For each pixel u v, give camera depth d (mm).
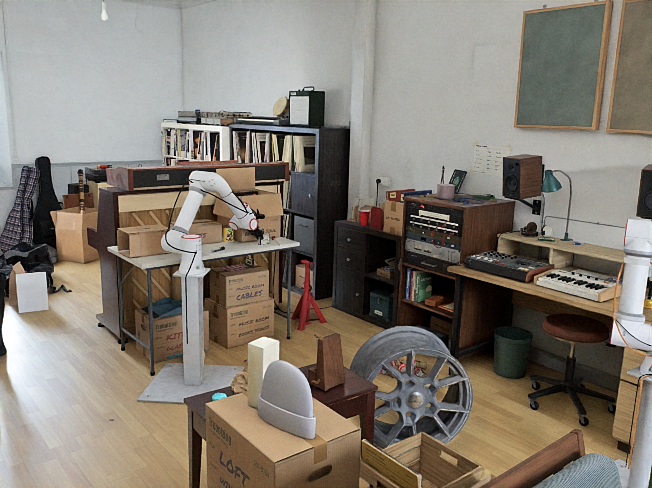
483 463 2916
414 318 4452
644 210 3224
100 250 4325
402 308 4344
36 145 6788
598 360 3796
